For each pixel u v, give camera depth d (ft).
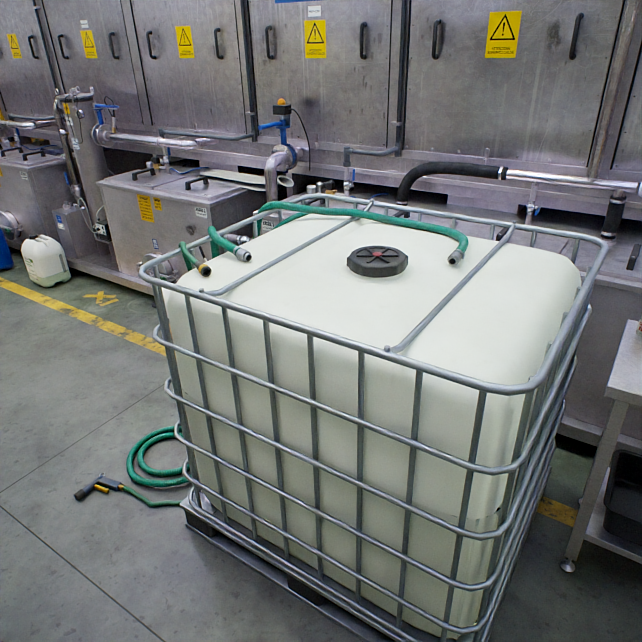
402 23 8.575
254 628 5.821
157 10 11.443
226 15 10.513
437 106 8.936
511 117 8.355
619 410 5.071
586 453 8.009
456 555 4.273
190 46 11.357
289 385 4.646
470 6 8.006
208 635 5.769
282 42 10.069
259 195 11.642
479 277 5.009
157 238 11.882
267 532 6.041
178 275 12.018
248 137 11.169
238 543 6.793
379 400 4.100
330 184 9.989
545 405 4.275
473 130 8.772
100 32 12.719
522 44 7.836
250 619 5.911
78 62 13.644
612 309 6.937
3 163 14.366
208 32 10.936
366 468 4.530
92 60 13.310
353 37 9.242
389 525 4.691
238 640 5.712
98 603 6.134
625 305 6.824
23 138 17.669
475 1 7.940
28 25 14.141
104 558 6.660
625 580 6.182
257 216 6.562
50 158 14.433
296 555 5.897
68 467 8.088
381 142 9.805
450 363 3.840
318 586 5.745
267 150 11.395
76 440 8.624
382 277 5.151
